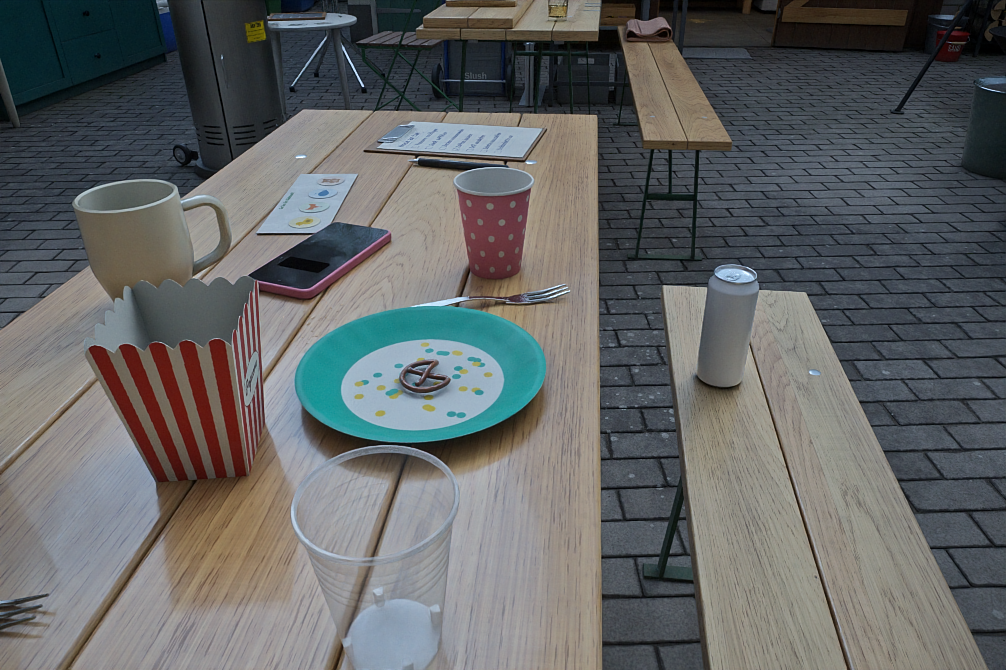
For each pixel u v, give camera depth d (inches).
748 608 28.56
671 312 48.92
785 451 36.64
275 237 31.04
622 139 149.85
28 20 169.26
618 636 49.20
